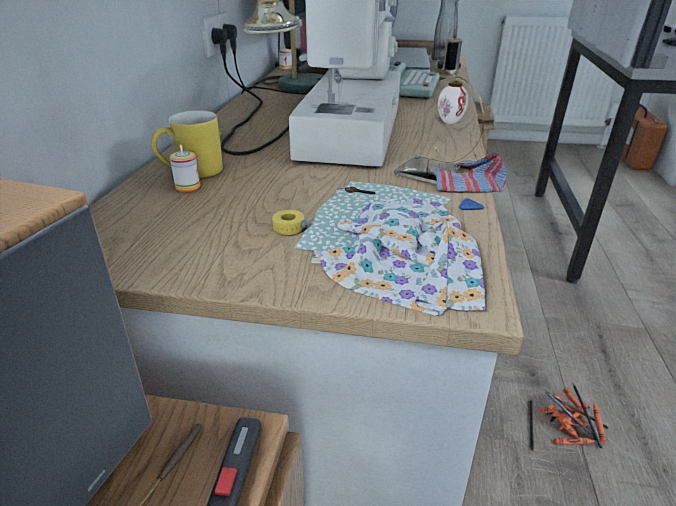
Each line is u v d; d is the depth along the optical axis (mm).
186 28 1083
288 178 853
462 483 673
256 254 644
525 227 2259
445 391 588
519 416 1354
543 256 2050
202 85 1184
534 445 1277
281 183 835
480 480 1193
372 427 645
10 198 370
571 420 1299
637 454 1260
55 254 357
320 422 657
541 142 3231
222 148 959
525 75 2972
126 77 884
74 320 385
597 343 1605
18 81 655
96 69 804
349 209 751
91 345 408
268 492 488
